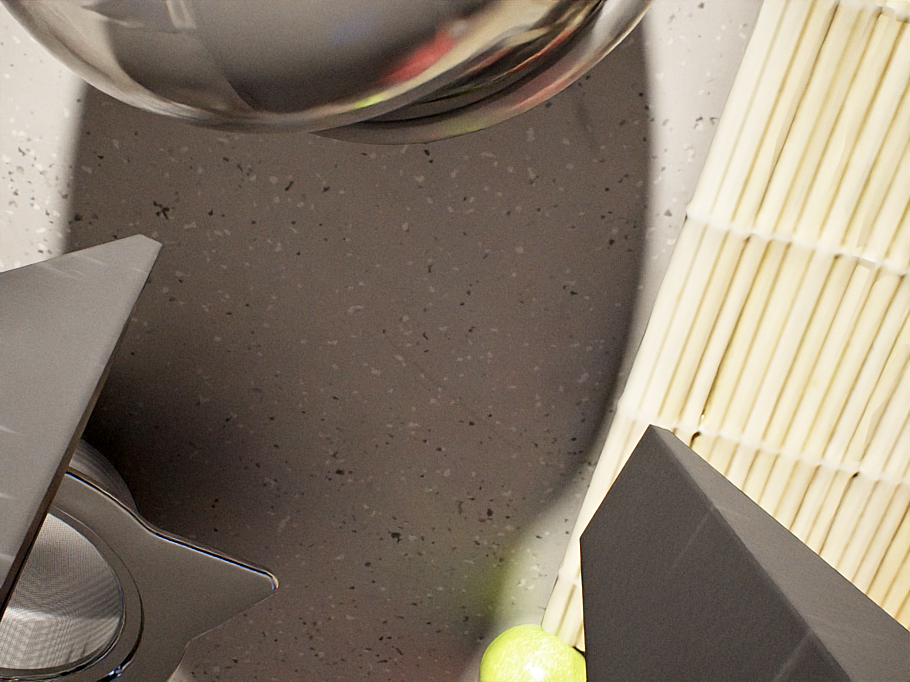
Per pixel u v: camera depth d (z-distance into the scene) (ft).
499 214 1.135
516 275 1.164
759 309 1.133
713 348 1.152
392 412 1.247
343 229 1.154
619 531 0.364
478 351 1.206
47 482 0.222
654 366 1.165
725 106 1.044
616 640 0.352
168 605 1.195
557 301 1.174
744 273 1.113
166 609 1.197
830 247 1.094
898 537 1.243
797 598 0.303
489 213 1.136
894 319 1.126
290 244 1.165
